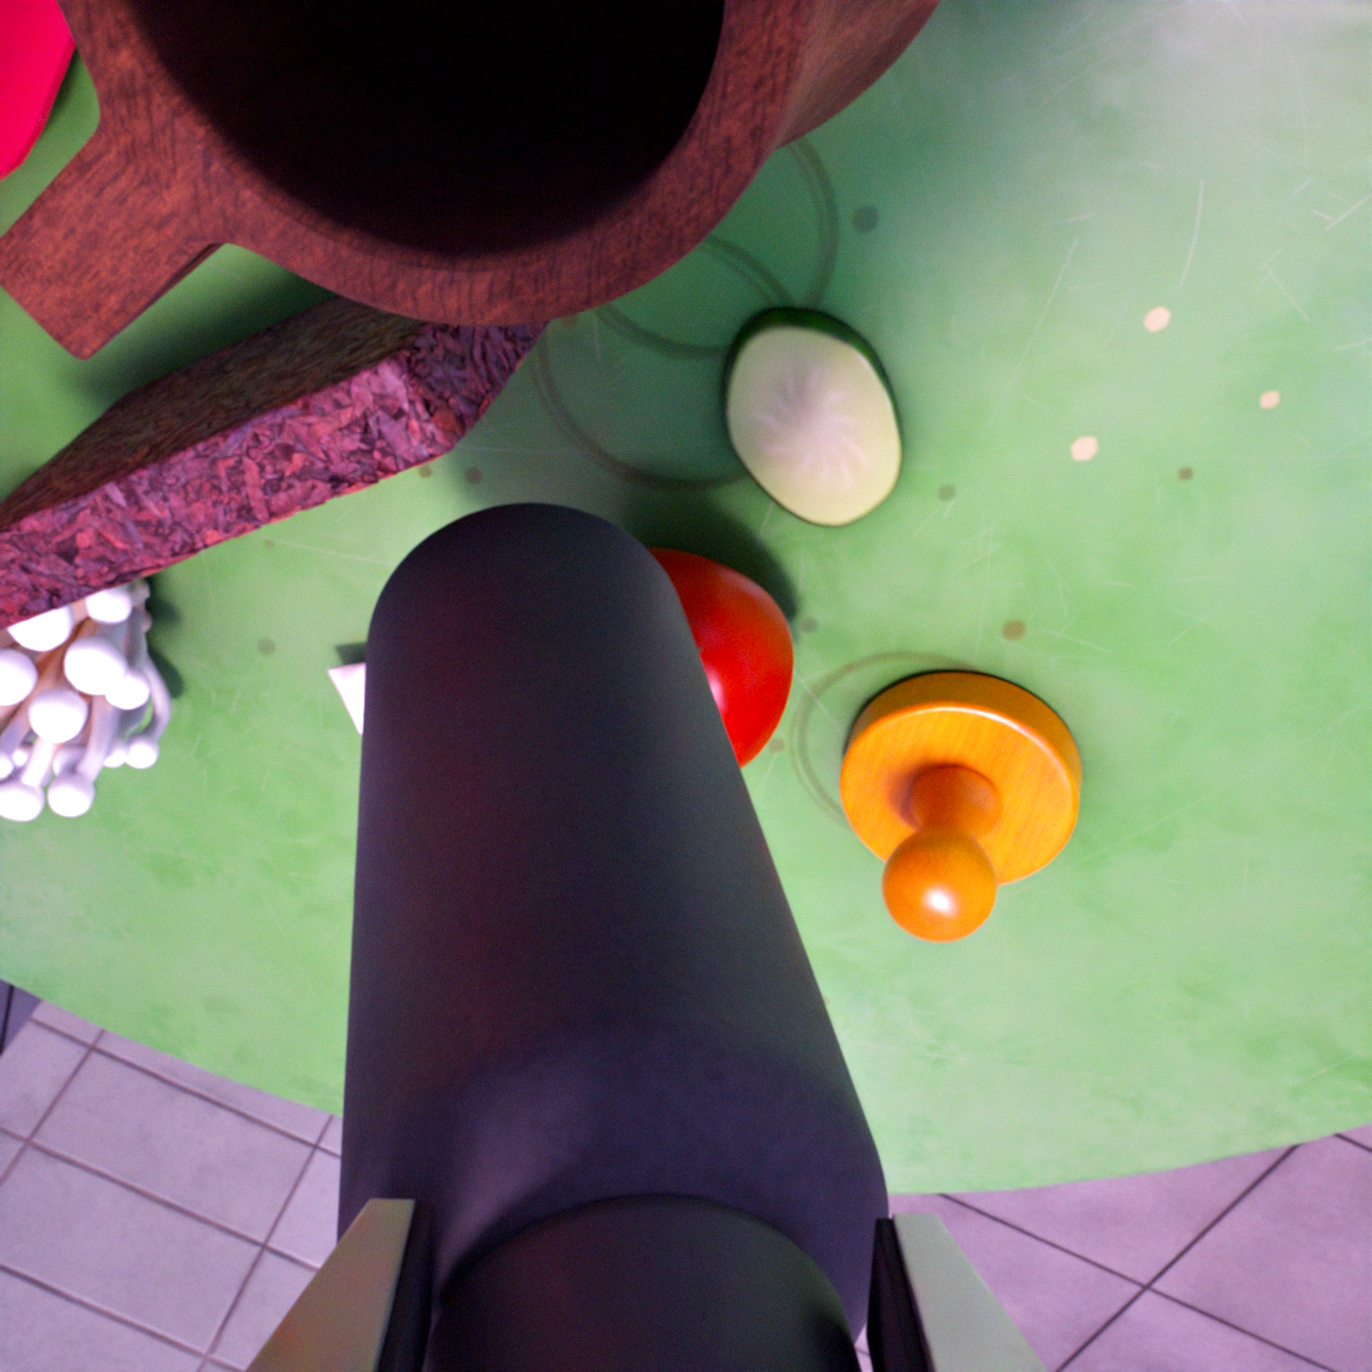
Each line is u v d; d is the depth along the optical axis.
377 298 0.254
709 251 0.423
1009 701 0.469
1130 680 0.467
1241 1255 1.719
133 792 0.586
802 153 0.403
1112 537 0.443
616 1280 0.195
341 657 0.528
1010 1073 0.566
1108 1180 1.701
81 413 0.497
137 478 0.391
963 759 0.474
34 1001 1.944
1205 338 0.406
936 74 0.386
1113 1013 0.539
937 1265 0.200
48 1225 1.333
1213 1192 1.676
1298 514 0.427
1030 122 0.387
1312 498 0.424
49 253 0.266
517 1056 0.218
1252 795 0.479
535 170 0.284
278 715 0.549
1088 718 0.477
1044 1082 0.564
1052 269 0.405
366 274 0.252
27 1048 1.430
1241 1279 1.740
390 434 0.367
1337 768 0.467
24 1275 1.301
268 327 0.462
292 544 0.507
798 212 0.412
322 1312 0.185
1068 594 0.455
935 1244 0.205
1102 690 0.470
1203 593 0.446
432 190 0.271
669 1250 0.199
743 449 0.447
